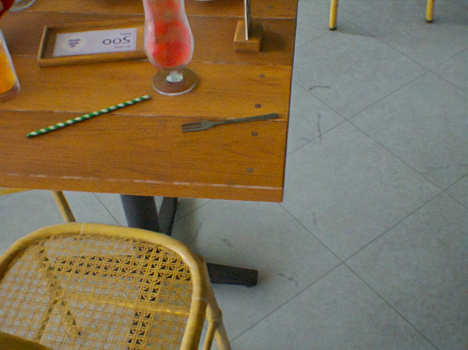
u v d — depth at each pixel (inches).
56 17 47.81
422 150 78.45
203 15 47.25
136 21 46.26
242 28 44.33
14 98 41.55
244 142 37.90
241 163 36.73
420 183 74.81
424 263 67.20
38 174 36.80
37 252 47.98
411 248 68.57
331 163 77.59
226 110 39.90
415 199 73.19
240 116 39.46
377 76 88.50
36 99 41.39
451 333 61.60
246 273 65.63
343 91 86.63
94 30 46.02
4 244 71.21
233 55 43.72
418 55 91.33
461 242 68.84
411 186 74.55
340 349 60.94
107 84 42.14
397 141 79.69
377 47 93.01
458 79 87.35
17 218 73.70
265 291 65.67
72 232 49.17
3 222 73.38
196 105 40.34
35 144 38.52
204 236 70.82
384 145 79.31
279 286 66.01
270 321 63.29
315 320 63.16
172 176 36.26
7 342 25.30
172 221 70.92
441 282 65.53
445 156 77.60
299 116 83.58
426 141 79.48
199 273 45.79
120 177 36.37
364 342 61.34
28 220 73.43
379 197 73.61
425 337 61.43
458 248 68.32
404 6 99.91
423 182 74.90
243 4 47.99
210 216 72.73
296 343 61.56
